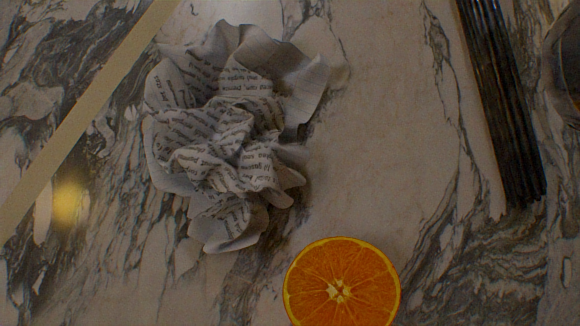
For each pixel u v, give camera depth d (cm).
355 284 41.8
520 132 46.7
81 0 55.0
